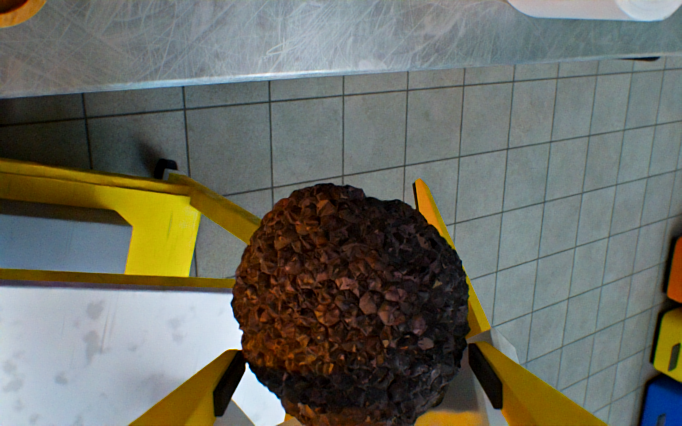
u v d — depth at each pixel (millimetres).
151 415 125
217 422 577
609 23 618
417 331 146
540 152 2014
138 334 568
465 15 513
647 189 2431
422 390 151
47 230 935
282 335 146
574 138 2092
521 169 1984
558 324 2334
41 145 1196
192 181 1215
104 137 1257
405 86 1642
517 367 148
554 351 2368
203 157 1385
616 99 2165
